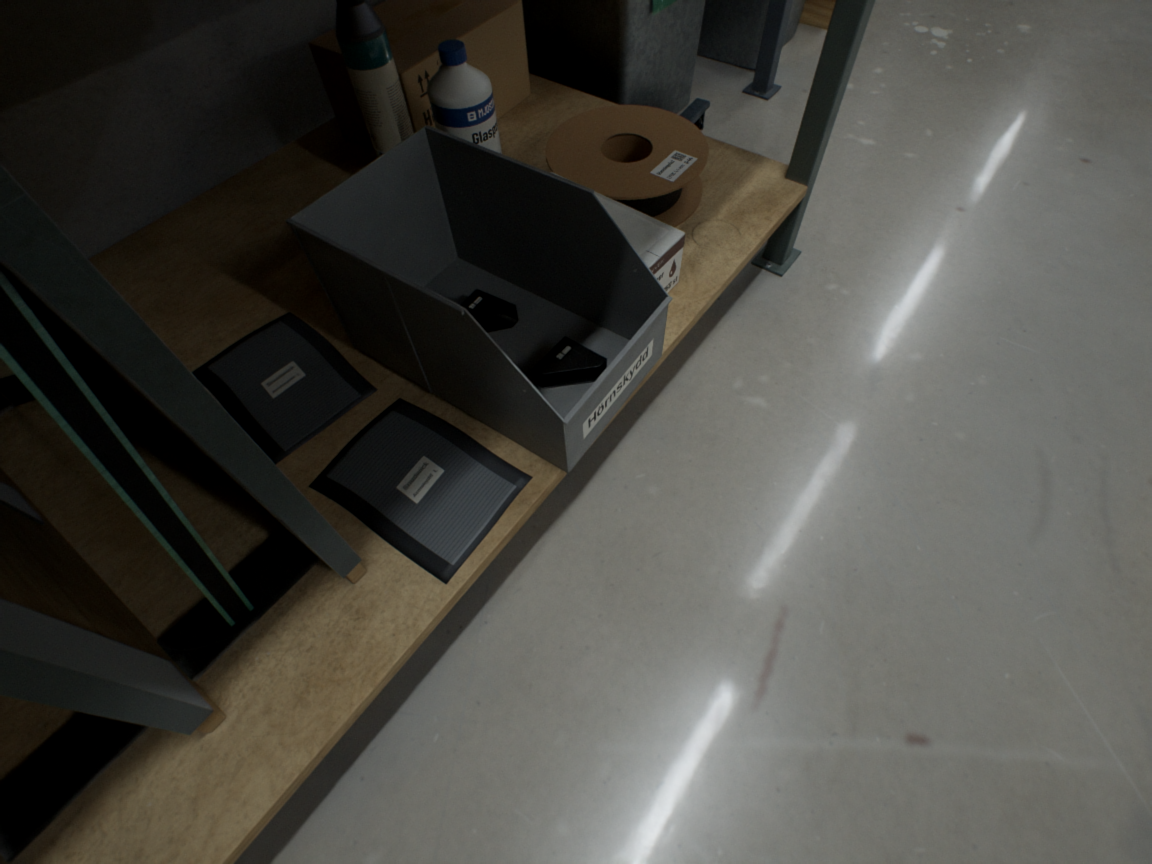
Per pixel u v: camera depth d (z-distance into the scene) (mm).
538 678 706
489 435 698
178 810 496
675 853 608
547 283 788
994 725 665
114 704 416
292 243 905
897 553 781
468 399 682
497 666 715
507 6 983
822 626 731
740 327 1012
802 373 953
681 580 768
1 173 234
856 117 1367
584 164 880
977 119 1348
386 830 626
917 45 1550
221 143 1015
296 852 618
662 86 1281
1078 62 1479
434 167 750
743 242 878
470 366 614
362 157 1030
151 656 509
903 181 1227
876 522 806
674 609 748
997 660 703
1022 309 1018
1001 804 624
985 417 896
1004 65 1480
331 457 687
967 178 1227
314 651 566
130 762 517
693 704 686
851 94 1424
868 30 1605
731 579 767
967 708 676
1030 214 1157
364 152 1039
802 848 608
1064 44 1532
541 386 730
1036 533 791
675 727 673
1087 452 858
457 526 633
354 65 791
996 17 1627
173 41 891
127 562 622
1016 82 1434
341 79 947
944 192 1203
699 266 851
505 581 774
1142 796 625
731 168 982
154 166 951
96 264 891
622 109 963
